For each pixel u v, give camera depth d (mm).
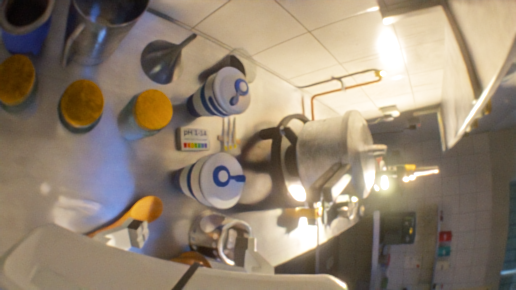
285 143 732
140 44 377
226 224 397
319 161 533
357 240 2390
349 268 2378
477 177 1647
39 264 65
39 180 215
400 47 547
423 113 1087
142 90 380
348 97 958
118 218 315
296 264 2089
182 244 405
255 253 140
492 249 1373
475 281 1403
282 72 741
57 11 230
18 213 175
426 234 1910
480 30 199
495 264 1299
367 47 569
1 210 150
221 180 341
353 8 420
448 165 1877
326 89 879
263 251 587
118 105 340
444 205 1843
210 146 498
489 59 201
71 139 267
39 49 200
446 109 754
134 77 367
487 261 1376
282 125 605
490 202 1504
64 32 249
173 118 431
